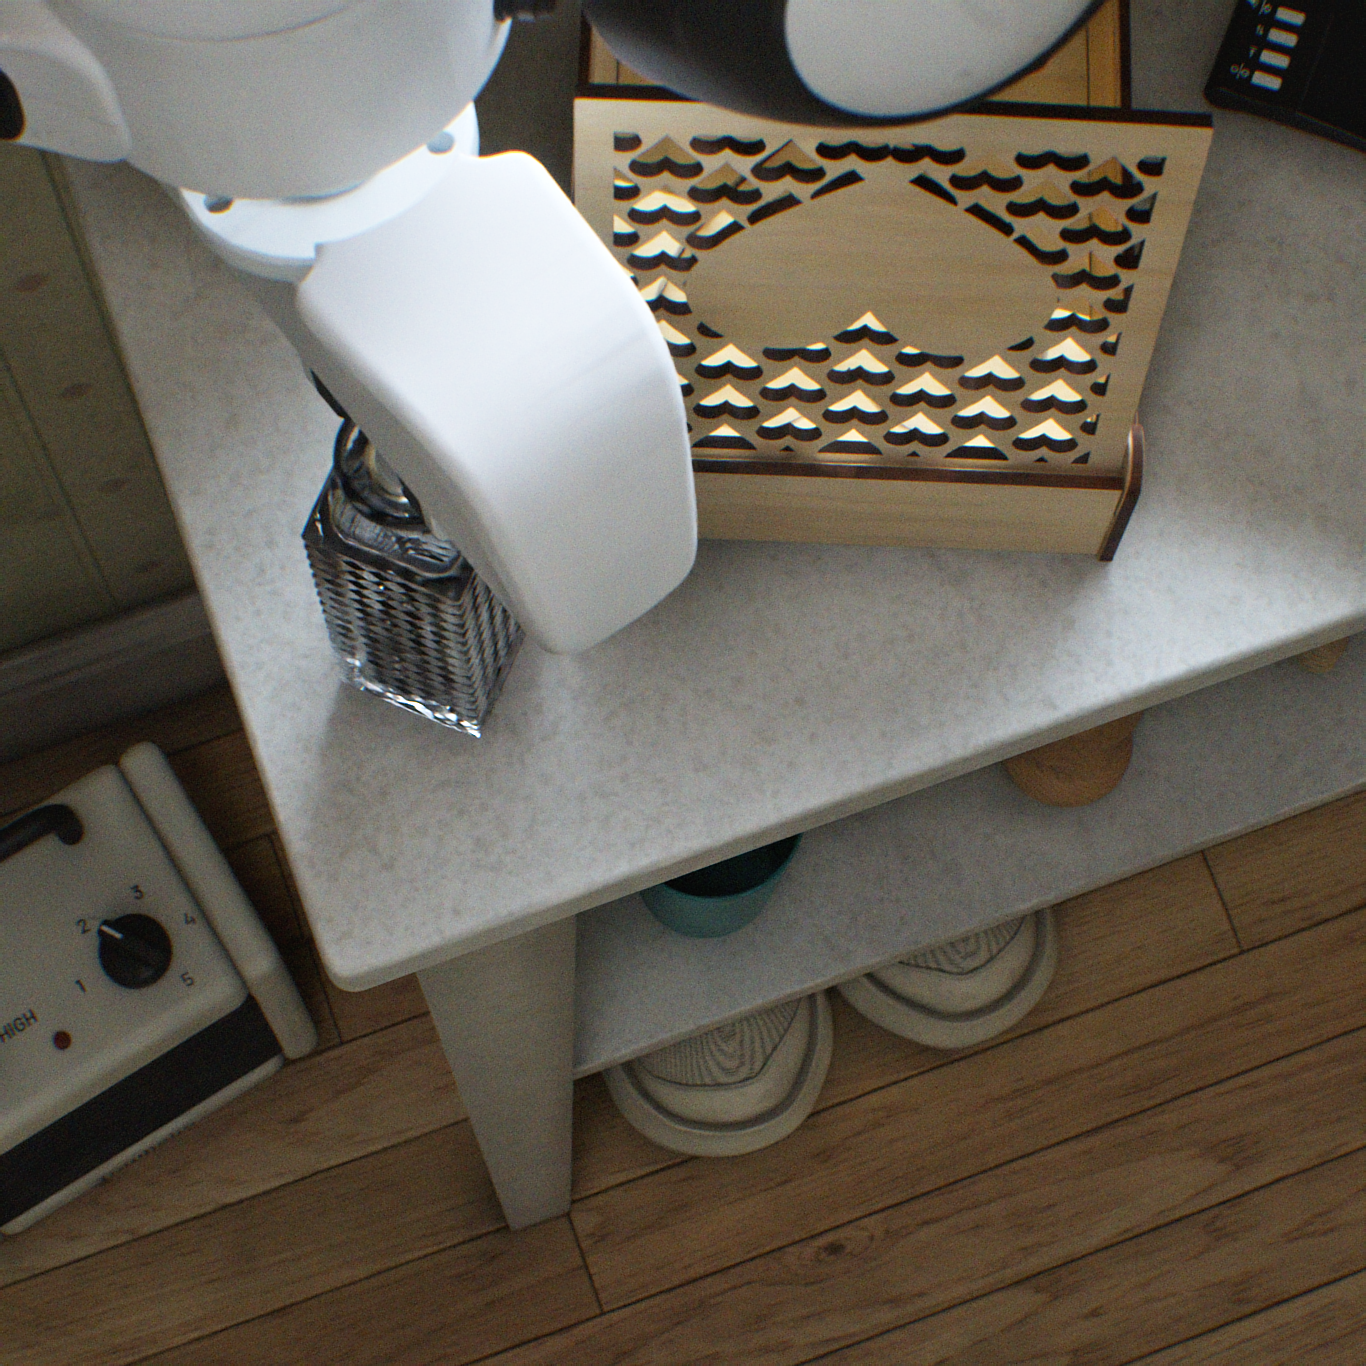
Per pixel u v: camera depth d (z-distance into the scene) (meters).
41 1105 1.437
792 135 0.715
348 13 0.557
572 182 0.859
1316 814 1.711
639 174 0.731
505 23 0.605
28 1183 1.549
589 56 0.868
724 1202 1.652
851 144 0.722
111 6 0.553
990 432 0.831
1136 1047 1.678
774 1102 1.608
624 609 0.655
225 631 0.877
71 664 1.599
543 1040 1.173
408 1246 1.641
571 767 0.872
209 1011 1.456
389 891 0.863
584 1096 1.662
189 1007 1.448
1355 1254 1.658
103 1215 1.639
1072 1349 1.642
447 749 0.872
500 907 0.863
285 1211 1.643
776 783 0.873
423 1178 1.649
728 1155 1.626
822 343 0.794
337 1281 1.636
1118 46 0.875
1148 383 0.904
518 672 0.878
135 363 0.894
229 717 1.700
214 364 0.895
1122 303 0.779
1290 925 1.697
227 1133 1.651
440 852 0.865
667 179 0.731
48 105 0.590
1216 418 0.902
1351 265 0.915
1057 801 1.344
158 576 1.562
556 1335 1.634
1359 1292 1.654
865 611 0.885
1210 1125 1.671
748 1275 1.644
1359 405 0.905
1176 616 0.888
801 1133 1.662
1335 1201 1.664
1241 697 1.377
